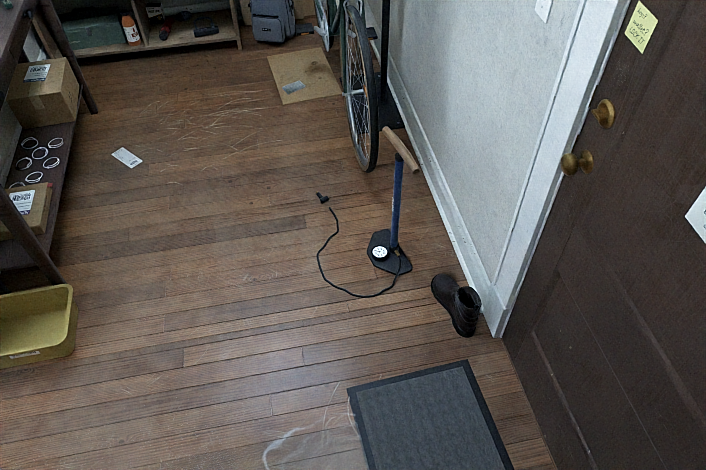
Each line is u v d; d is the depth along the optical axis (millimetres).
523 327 1844
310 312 2167
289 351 2058
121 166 2735
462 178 2218
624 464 1376
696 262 1020
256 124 2928
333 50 3377
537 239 1633
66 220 2507
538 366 1774
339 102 3038
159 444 1844
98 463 1807
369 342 2076
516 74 1599
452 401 1916
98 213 2532
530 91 1530
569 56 1275
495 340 2072
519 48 1555
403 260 2308
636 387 1254
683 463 1132
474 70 1911
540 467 1773
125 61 3341
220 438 1853
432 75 2397
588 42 1193
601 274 1323
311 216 2495
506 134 1733
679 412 1119
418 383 1960
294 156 2758
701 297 1021
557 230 1505
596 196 1309
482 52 1818
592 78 1211
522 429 1854
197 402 1936
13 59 2111
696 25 932
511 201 1776
